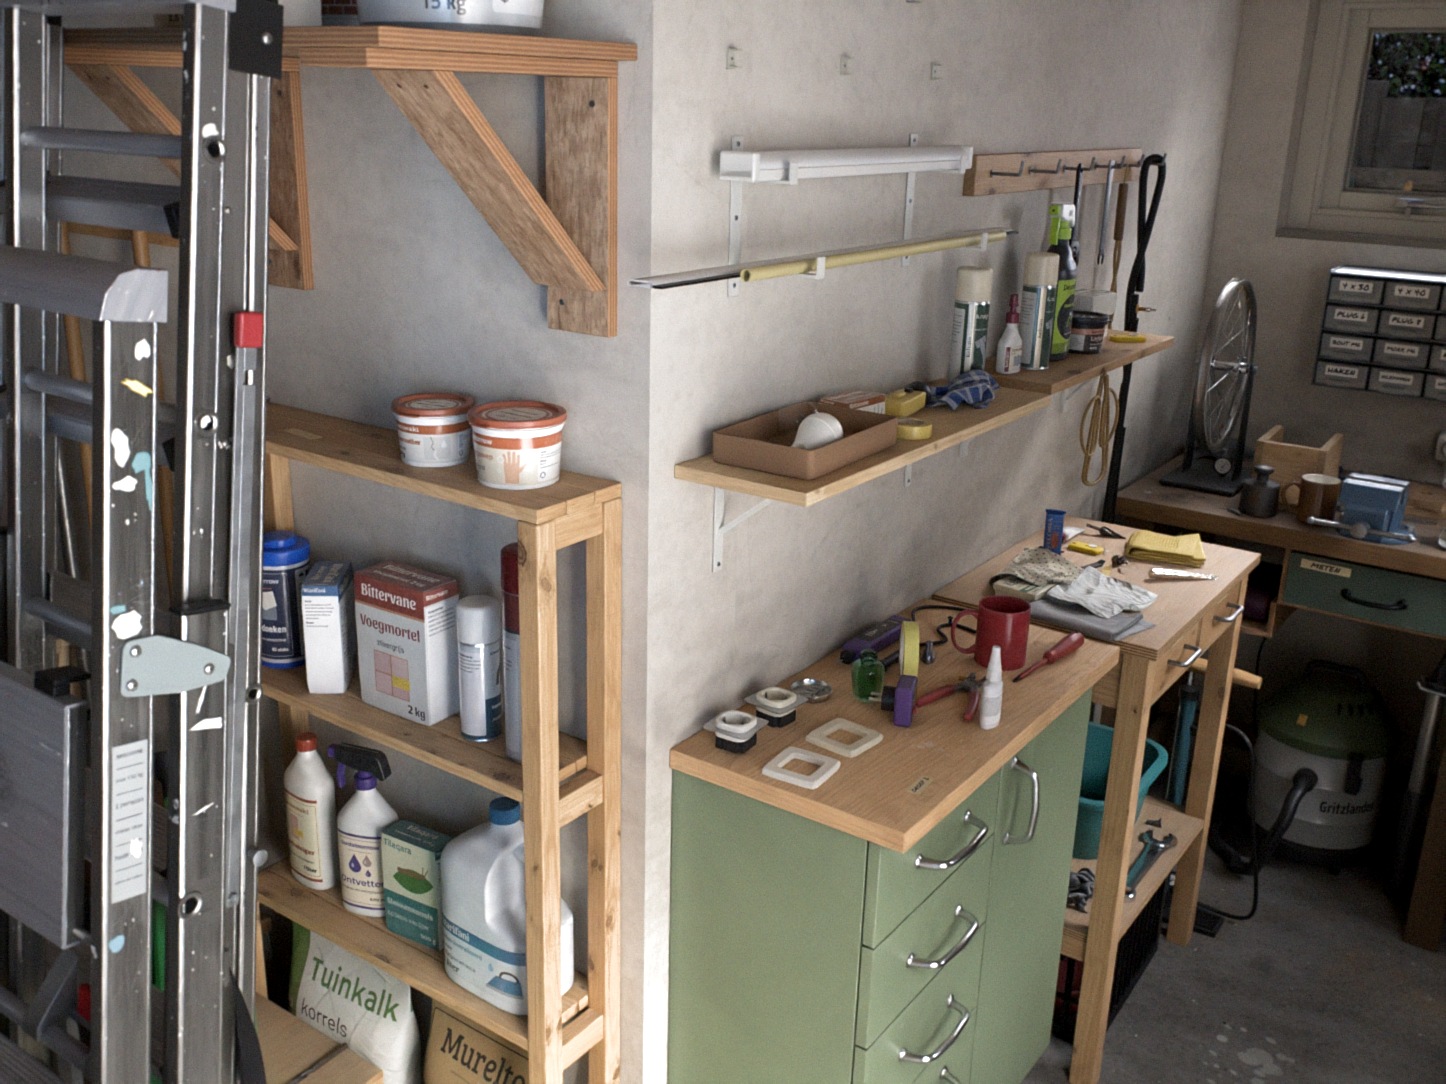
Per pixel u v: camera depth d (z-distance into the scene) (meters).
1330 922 3.060
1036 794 2.001
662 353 1.649
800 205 1.835
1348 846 3.186
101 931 1.229
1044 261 2.273
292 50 1.483
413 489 1.699
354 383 1.961
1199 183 3.250
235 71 1.281
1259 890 3.178
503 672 1.923
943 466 2.380
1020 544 2.727
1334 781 3.134
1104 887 2.394
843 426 1.878
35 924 1.295
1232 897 3.147
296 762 2.116
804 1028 1.824
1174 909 2.948
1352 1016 2.744
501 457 1.642
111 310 1.125
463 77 1.698
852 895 1.720
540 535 1.592
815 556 2.066
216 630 1.270
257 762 1.445
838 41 1.830
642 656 1.757
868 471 1.721
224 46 1.195
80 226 2.242
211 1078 1.361
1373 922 3.064
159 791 2.285
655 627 1.754
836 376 2.008
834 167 1.752
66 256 1.208
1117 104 2.711
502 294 1.748
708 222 1.672
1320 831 3.177
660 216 1.593
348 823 2.052
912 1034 1.896
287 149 1.897
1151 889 2.599
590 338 1.678
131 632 1.196
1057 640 2.244
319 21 1.541
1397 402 3.266
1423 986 2.844
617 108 1.568
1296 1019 2.730
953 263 2.251
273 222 1.885
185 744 1.264
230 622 1.372
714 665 1.891
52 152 1.525
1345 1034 2.690
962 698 2.016
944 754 1.842
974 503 2.525
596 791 1.796
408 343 1.874
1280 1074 2.573
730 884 1.840
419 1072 2.195
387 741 1.857
